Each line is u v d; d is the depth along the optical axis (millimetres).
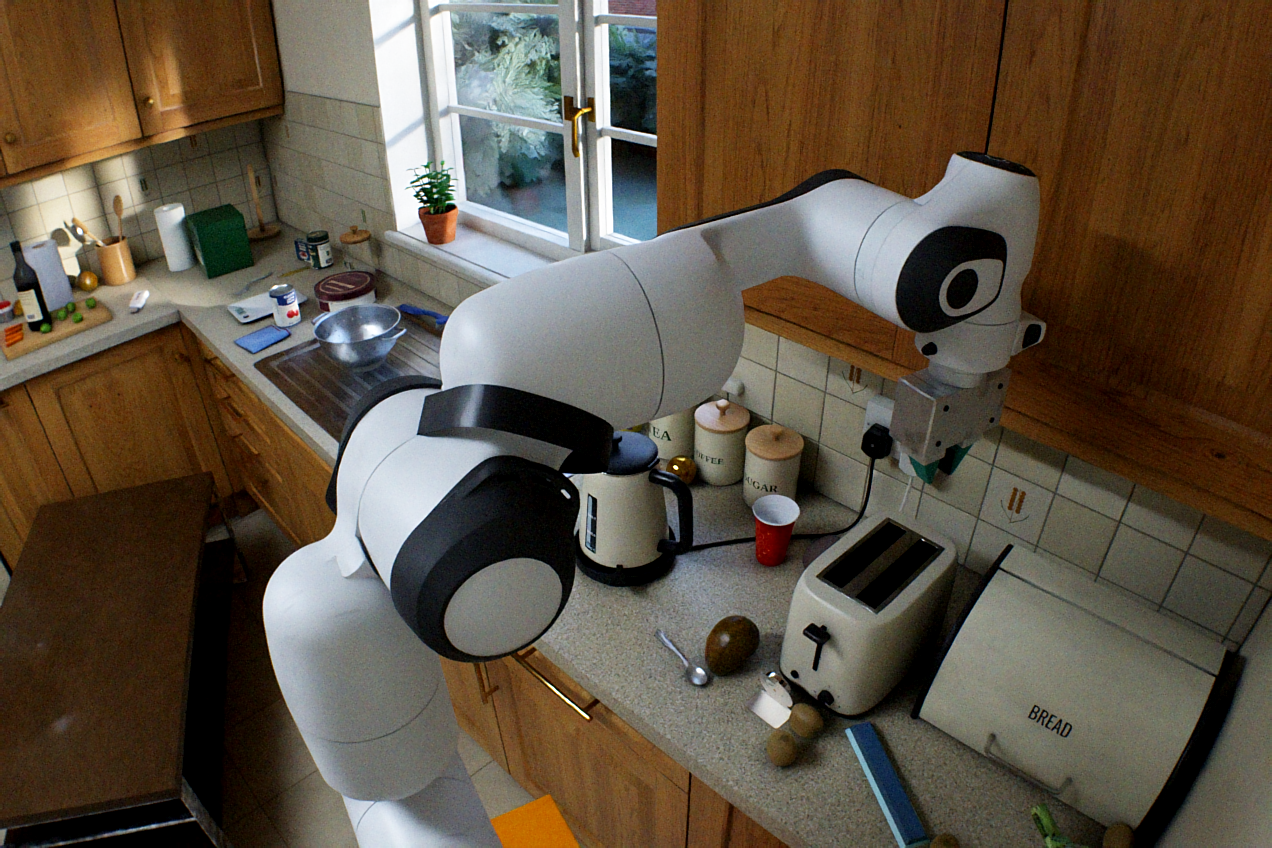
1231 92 564
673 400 475
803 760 1036
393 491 430
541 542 410
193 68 2315
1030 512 1218
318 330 1949
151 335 2320
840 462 1473
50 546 2040
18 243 2058
